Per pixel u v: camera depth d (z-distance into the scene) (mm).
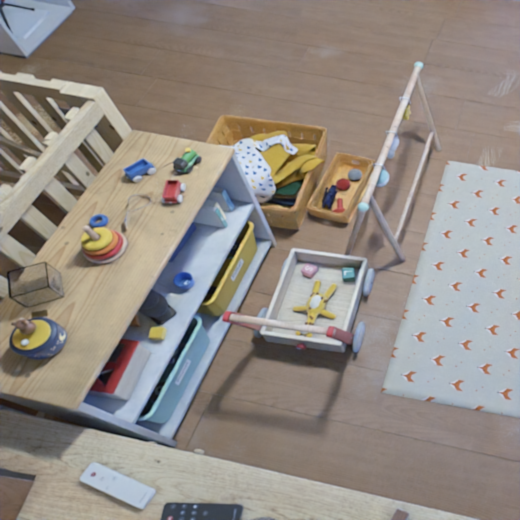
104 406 1641
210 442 1929
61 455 1405
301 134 2689
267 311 2122
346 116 2759
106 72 2881
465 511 1834
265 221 2180
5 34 2768
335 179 2539
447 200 2497
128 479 1365
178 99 2791
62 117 1881
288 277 2171
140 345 1659
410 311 2205
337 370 2075
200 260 1909
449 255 2347
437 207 2476
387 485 1870
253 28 3094
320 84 2873
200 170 1732
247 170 2315
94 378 1386
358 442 1941
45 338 1364
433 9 3222
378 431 1962
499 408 2012
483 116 2782
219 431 1949
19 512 1331
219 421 1967
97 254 1520
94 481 1361
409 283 2275
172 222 1628
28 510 1338
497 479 1888
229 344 2118
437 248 2365
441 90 2872
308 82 2879
